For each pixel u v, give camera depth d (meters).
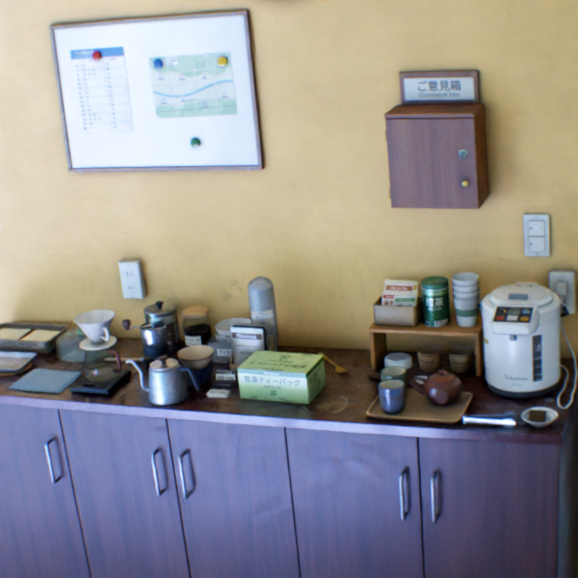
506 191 3.131
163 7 3.280
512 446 2.847
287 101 3.255
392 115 3.014
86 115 3.473
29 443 3.375
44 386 3.359
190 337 3.485
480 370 3.166
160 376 3.155
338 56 3.158
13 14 3.451
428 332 3.171
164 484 3.254
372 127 3.198
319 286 3.424
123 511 3.342
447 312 3.193
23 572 3.579
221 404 3.147
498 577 2.993
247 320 3.490
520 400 2.994
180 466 3.166
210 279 3.540
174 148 3.413
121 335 3.724
